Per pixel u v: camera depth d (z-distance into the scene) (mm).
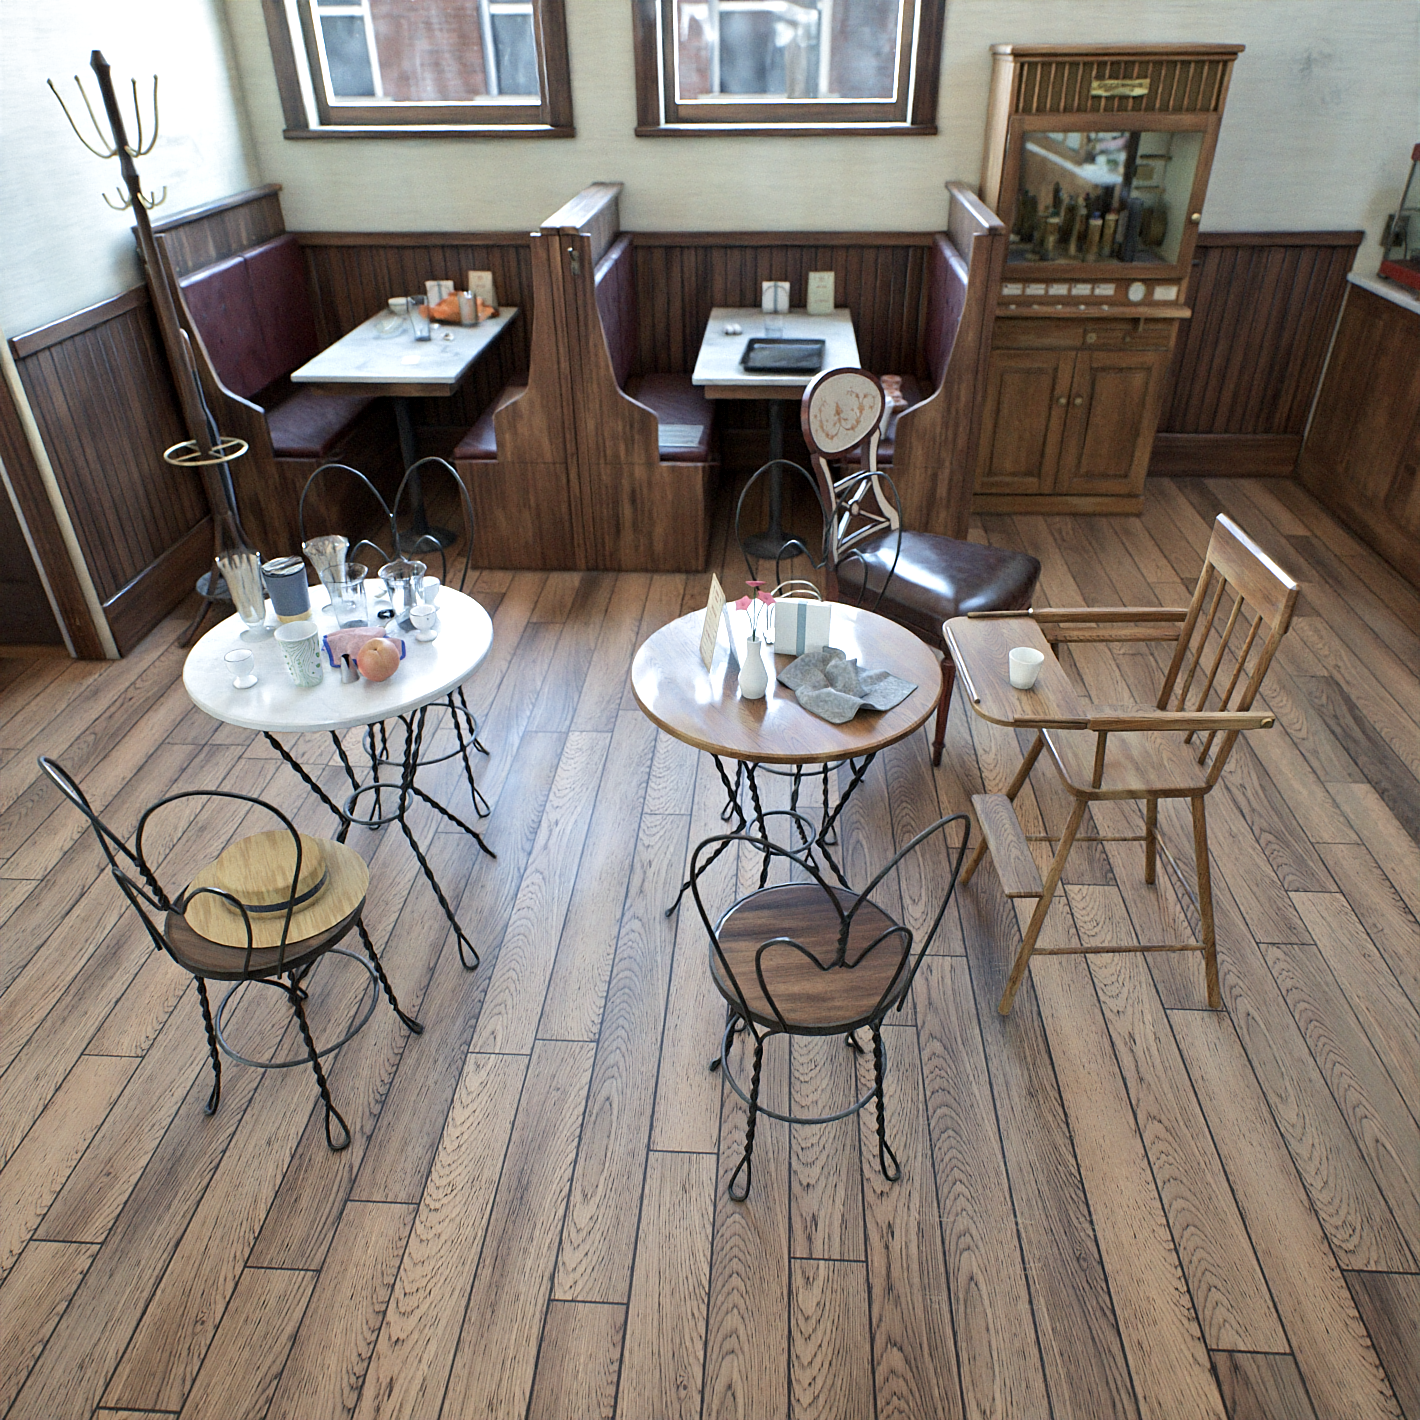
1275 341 4705
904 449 3897
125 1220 1954
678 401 4515
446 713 3378
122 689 3519
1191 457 4988
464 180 4554
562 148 4466
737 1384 1710
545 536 4165
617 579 4176
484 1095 2174
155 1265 1883
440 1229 1934
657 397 4566
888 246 4591
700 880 2711
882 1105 1943
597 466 4000
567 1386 1709
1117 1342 1758
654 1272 1864
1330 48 4124
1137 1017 2328
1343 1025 2304
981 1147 2064
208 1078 2216
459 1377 1722
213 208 4038
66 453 3387
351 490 4403
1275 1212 1946
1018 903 2630
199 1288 1848
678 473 3996
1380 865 2735
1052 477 4574
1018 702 1987
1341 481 4587
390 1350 1758
